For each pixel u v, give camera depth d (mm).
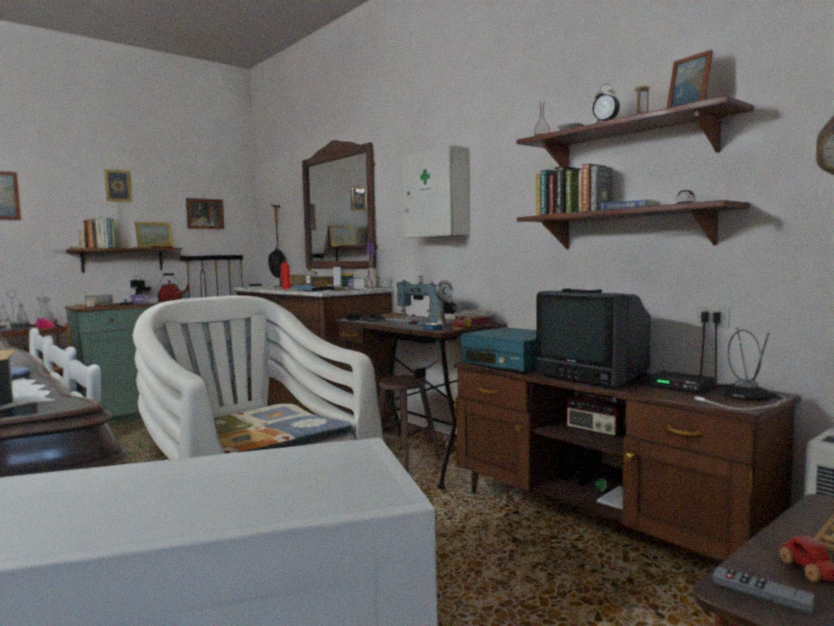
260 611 789
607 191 2500
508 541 2331
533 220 2612
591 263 2658
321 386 1835
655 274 2435
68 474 1005
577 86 2639
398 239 3680
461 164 3132
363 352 3642
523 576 2076
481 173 3114
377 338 3342
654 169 2402
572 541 2320
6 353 2146
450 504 2690
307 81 4326
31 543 759
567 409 2472
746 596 1166
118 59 4343
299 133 4470
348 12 3880
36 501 893
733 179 2179
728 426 1845
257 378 1920
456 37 3170
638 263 2488
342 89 4002
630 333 2190
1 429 1223
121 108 4376
